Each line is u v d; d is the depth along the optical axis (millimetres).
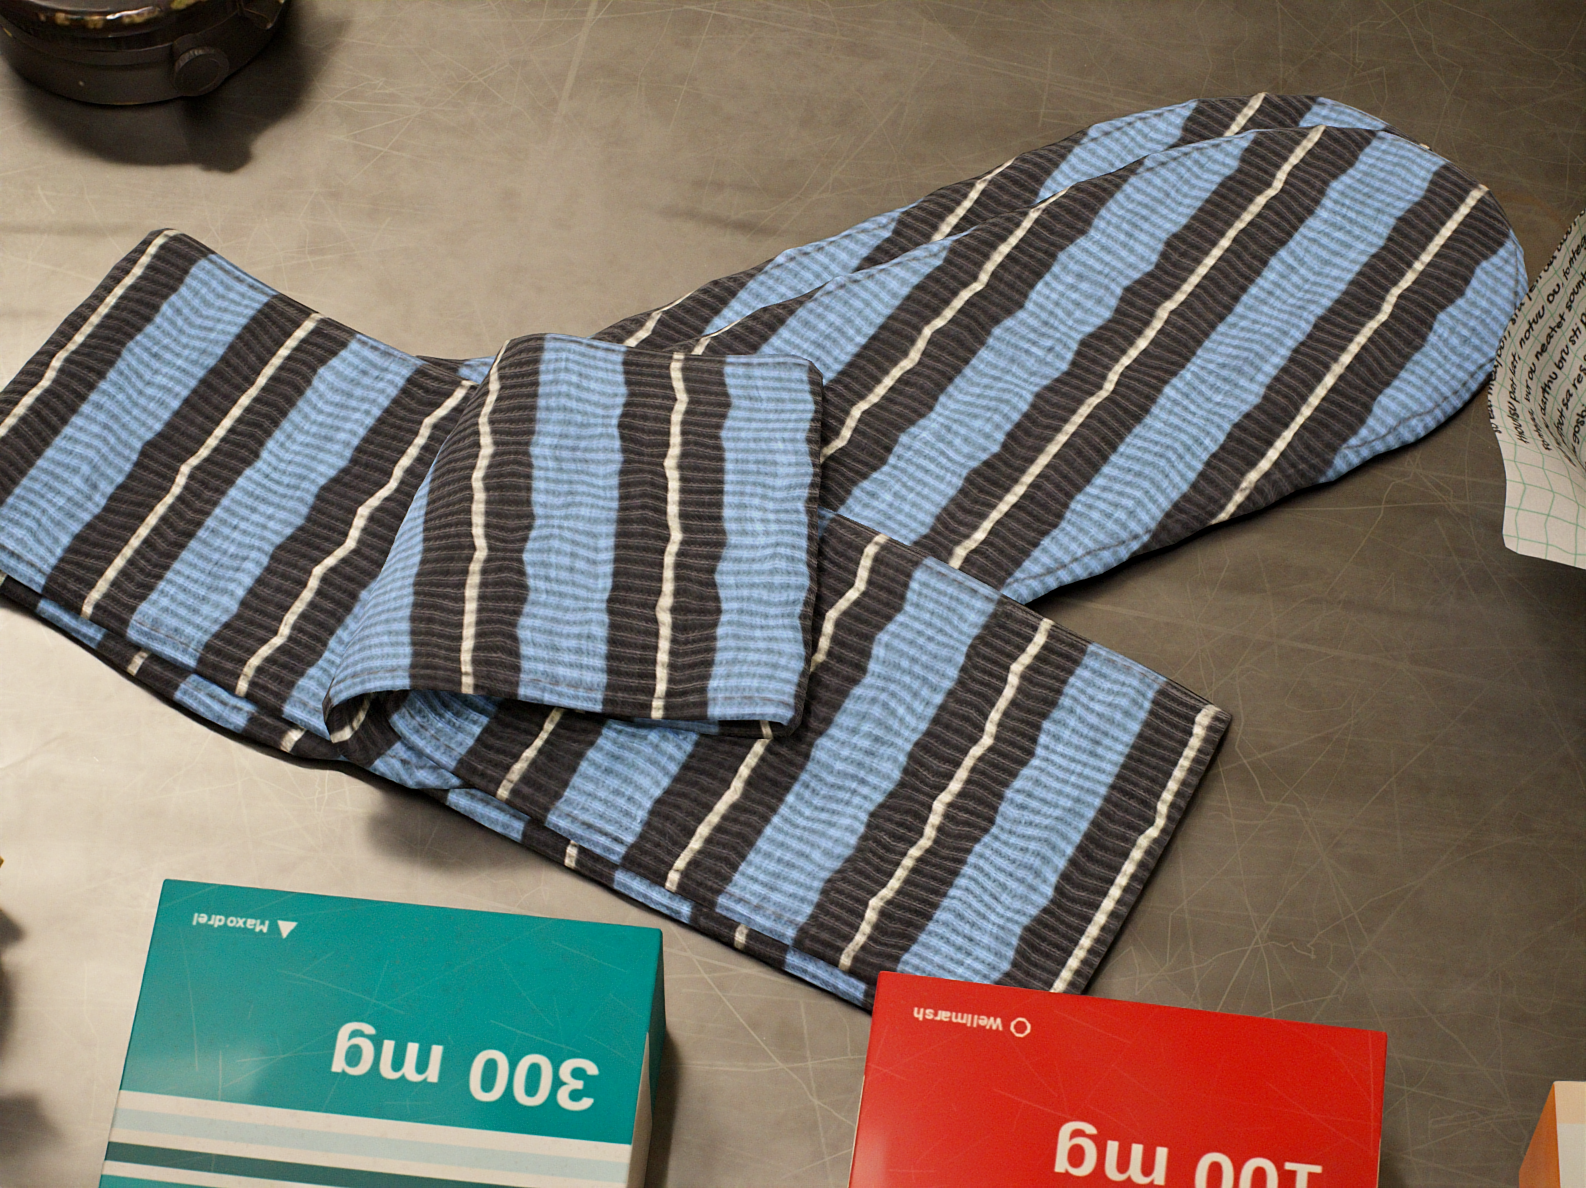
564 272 674
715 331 662
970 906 595
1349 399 654
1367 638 632
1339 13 713
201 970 559
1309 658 630
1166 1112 549
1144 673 621
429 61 702
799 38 706
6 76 699
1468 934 601
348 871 604
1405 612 635
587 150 690
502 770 603
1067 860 601
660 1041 581
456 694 609
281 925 564
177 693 619
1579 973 597
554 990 559
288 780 614
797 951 593
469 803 607
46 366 647
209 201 682
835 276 670
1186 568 640
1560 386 640
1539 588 639
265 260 675
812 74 701
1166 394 652
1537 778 617
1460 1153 579
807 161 689
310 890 602
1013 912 595
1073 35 708
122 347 650
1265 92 698
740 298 666
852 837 602
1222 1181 543
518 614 603
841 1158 577
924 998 559
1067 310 663
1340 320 662
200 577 628
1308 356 658
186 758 616
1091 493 640
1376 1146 546
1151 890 604
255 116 694
